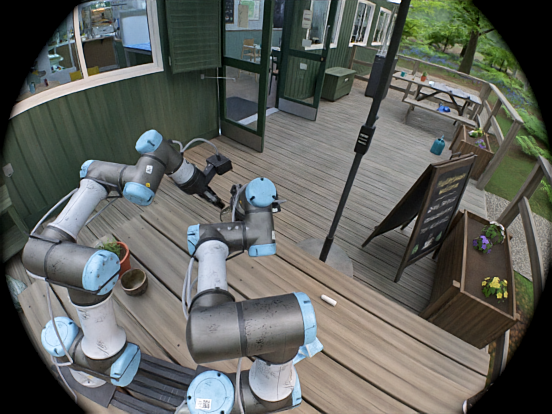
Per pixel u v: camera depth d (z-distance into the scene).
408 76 4.645
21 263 1.556
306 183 2.699
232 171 2.749
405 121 4.681
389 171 3.086
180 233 1.024
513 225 2.500
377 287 1.771
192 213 2.173
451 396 0.622
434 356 0.991
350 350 0.730
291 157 3.107
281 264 1.310
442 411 0.590
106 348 0.423
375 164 3.186
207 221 2.116
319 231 2.155
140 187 0.486
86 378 0.519
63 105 1.692
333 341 0.748
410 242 1.607
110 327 0.427
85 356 0.420
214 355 0.296
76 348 0.440
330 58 5.197
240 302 0.341
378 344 0.749
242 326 0.307
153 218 1.073
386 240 2.148
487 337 1.275
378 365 0.698
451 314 1.362
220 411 0.395
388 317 1.129
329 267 1.325
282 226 2.157
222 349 0.296
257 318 0.315
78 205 0.447
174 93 2.522
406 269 1.919
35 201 1.783
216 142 3.220
